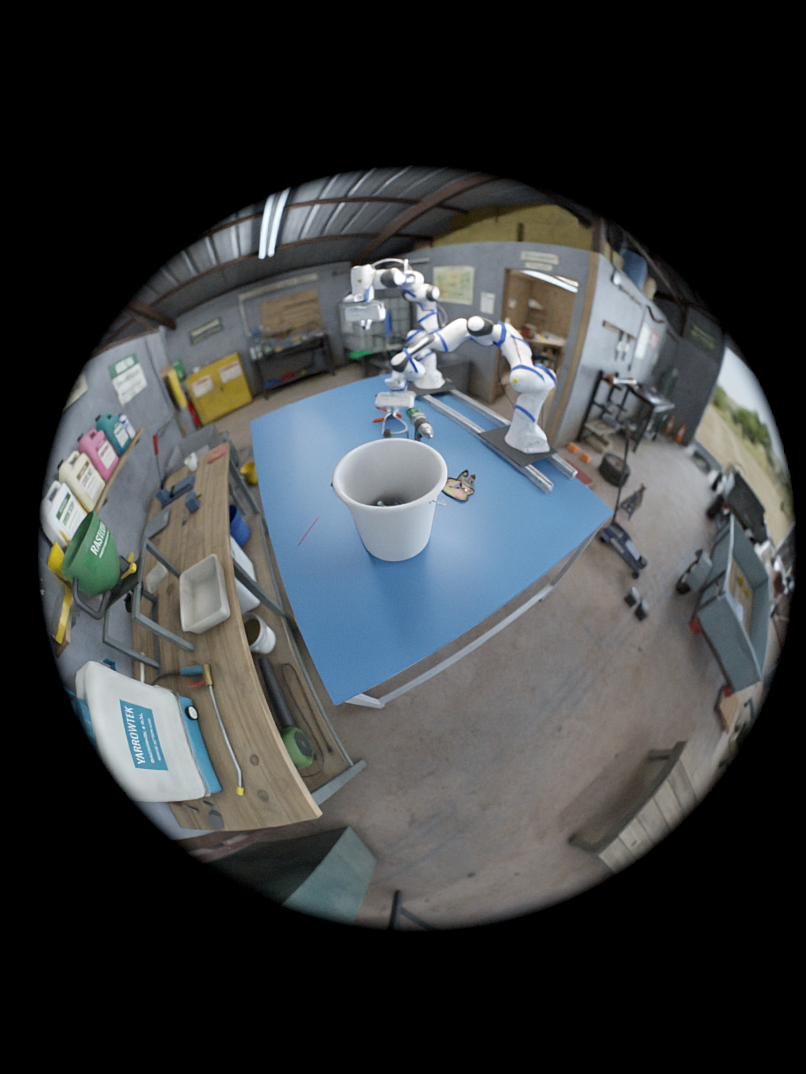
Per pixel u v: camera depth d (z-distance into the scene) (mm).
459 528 914
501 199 860
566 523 930
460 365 2944
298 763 801
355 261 2752
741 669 641
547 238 1063
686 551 1920
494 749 1178
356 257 2650
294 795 428
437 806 983
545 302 4651
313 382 4161
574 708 1266
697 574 1336
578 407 2422
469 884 584
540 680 1400
